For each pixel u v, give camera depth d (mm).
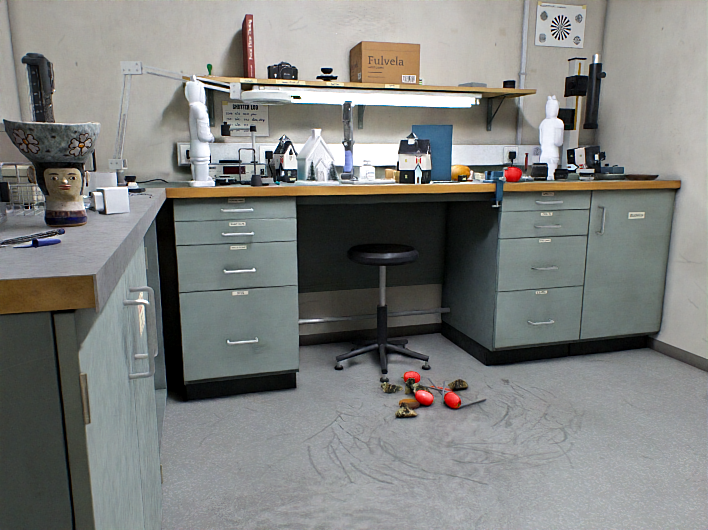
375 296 2974
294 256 2194
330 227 2770
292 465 1776
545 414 2131
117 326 777
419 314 2913
